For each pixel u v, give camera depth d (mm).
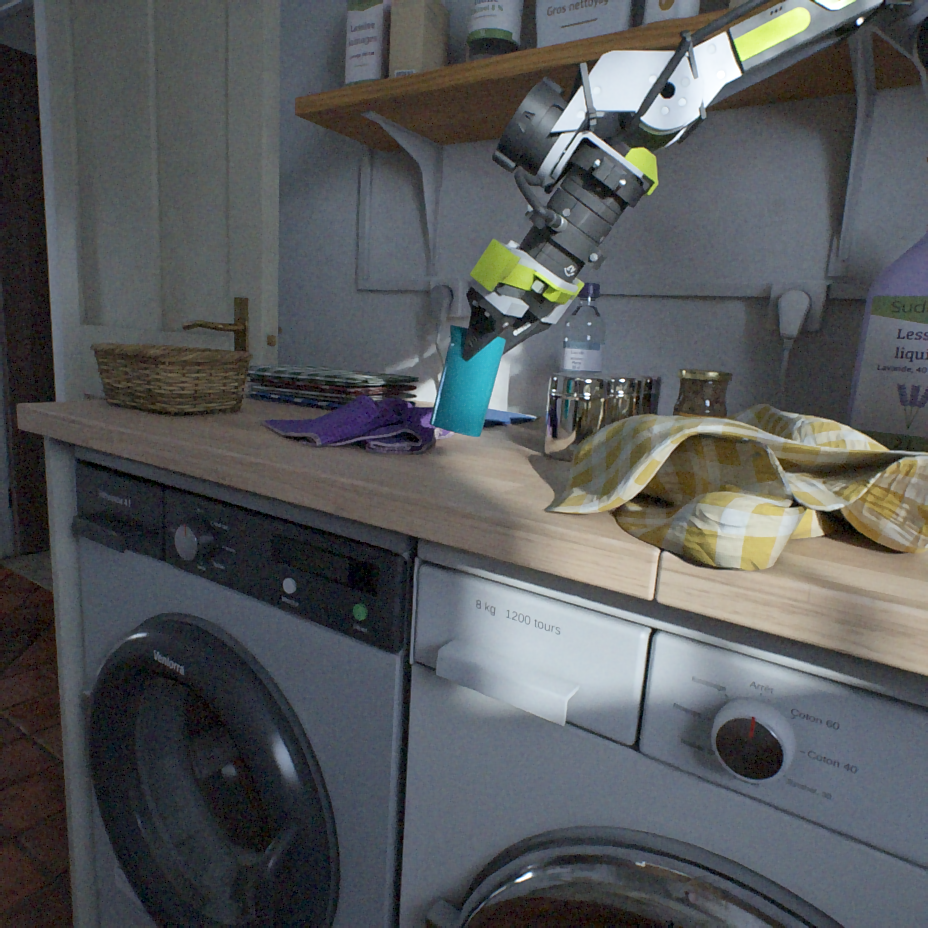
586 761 521
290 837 661
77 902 1031
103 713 870
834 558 416
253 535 710
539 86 503
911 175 822
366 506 540
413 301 1272
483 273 492
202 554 741
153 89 1402
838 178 865
